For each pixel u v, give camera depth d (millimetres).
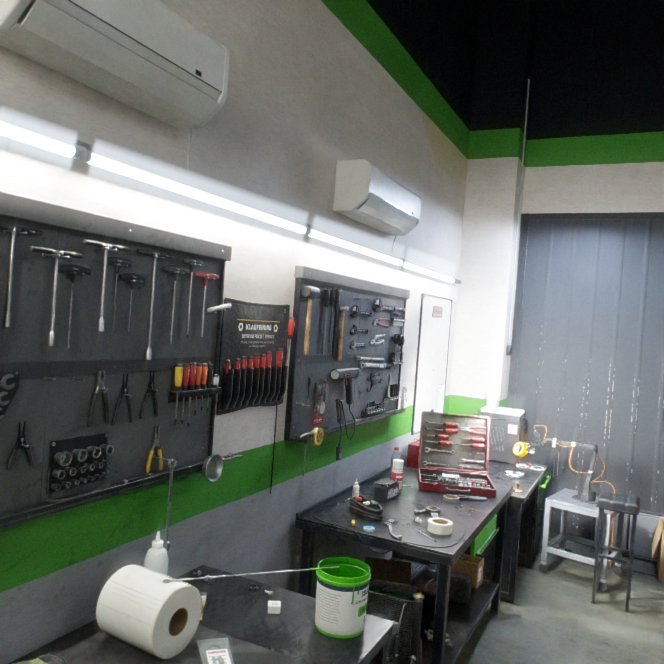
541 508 5137
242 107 2564
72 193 1839
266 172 2759
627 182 5488
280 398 2963
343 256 3526
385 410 4241
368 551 4205
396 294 4187
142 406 2122
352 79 3467
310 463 3343
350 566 2135
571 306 5672
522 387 5849
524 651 3627
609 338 5526
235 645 1882
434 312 5100
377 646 1987
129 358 2063
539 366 5782
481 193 5688
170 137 2195
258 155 2693
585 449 5594
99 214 1935
